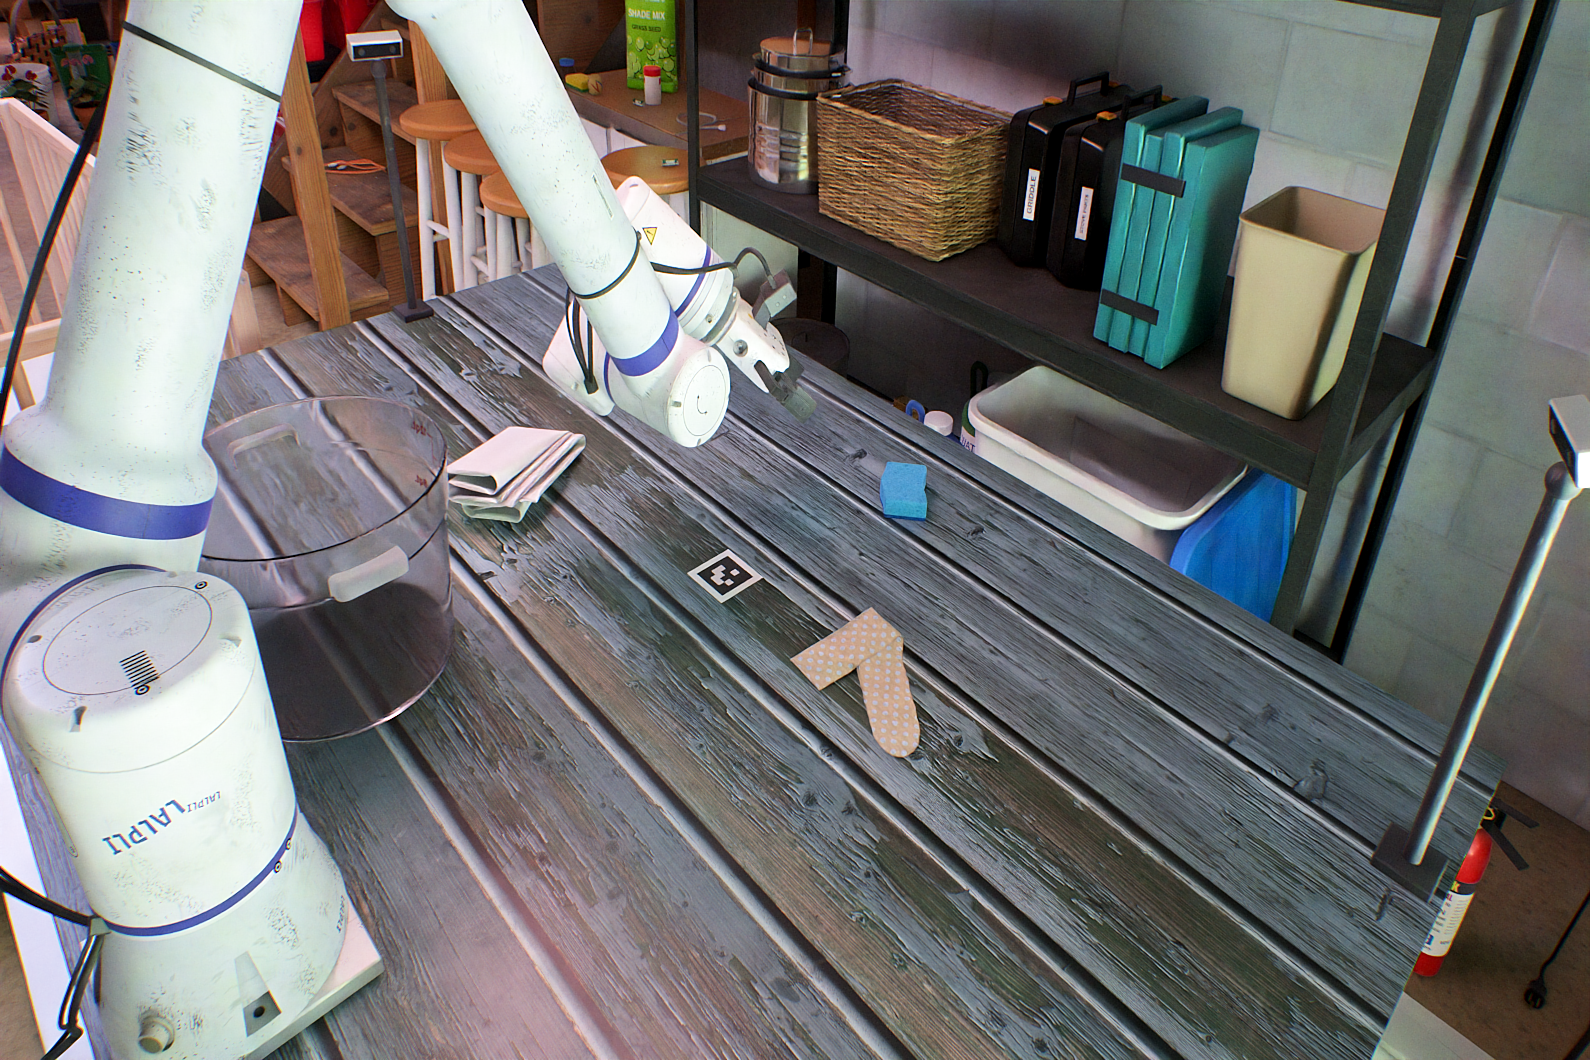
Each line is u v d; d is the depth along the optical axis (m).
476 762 1.087
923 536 1.460
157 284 0.803
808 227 2.472
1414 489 2.237
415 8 0.793
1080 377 2.010
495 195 2.586
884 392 3.407
